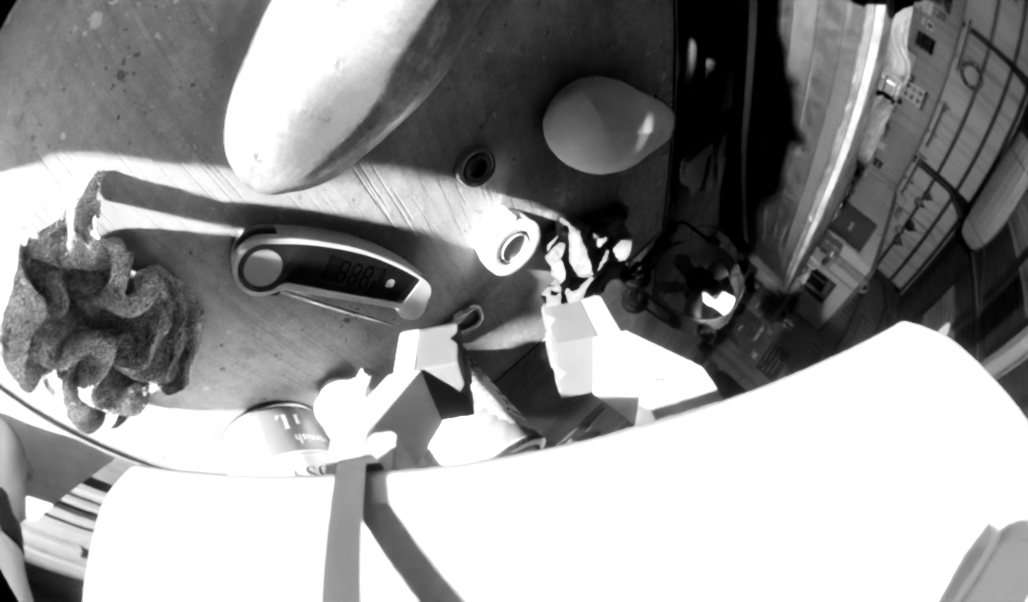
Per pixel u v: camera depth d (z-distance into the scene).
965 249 4.112
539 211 0.340
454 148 0.238
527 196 0.317
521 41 0.212
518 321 0.438
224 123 0.128
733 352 8.007
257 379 0.231
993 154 2.626
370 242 0.235
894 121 4.877
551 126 0.243
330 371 0.283
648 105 0.241
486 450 0.306
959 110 3.044
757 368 7.662
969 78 2.306
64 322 0.084
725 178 2.236
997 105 1.888
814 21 0.517
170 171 0.118
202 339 0.181
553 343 0.085
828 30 0.497
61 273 0.075
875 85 0.541
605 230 0.388
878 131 0.685
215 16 0.090
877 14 0.337
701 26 1.428
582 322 0.085
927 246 5.819
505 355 0.469
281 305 0.216
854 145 0.721
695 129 2.031
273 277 0.182
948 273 4.820
